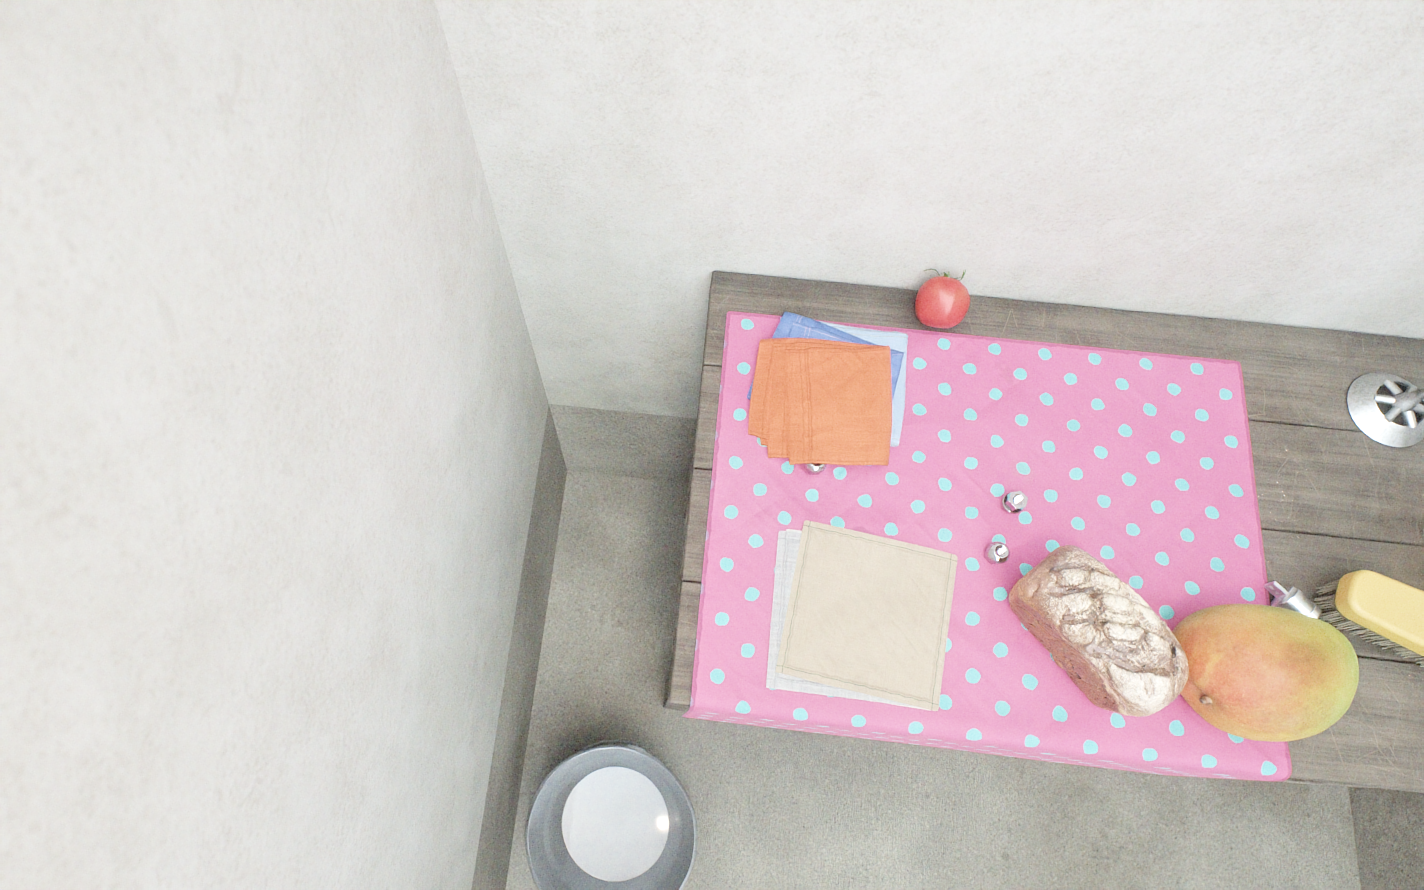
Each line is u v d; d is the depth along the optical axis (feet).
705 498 2.759
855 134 2.306
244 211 1.288
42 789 0.986
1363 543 2.670
